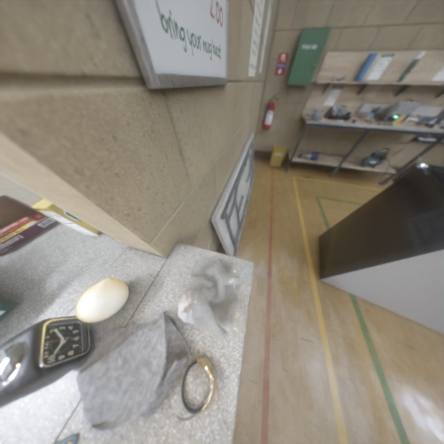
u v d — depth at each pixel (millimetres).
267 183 2173
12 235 334
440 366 787
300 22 1484
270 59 1756
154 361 187
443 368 781
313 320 930
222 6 291
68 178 120
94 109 126
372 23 1379
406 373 766
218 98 411
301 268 1189
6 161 119
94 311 197
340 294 1047
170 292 270
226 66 381
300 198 1905
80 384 163
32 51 88
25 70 87
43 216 408
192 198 389
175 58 194
